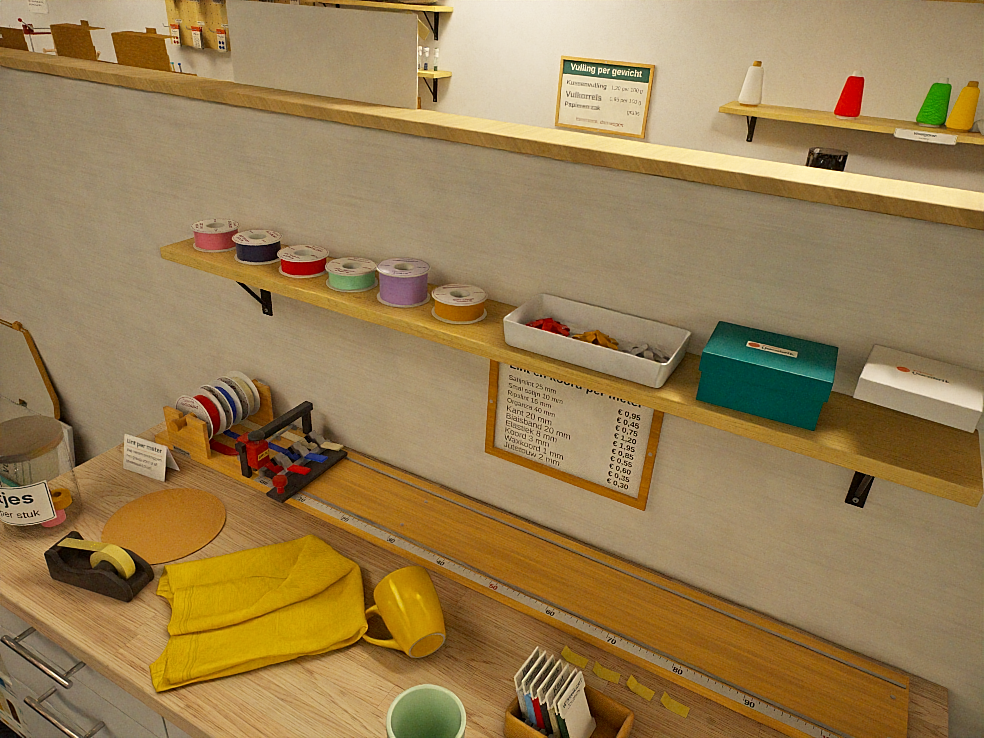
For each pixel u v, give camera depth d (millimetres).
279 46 1281
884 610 1041
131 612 1080
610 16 3228
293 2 3947
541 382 1177
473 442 1313
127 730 1147
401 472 1394
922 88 2769
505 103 3638
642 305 1042
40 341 1962
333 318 1367
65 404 2032
